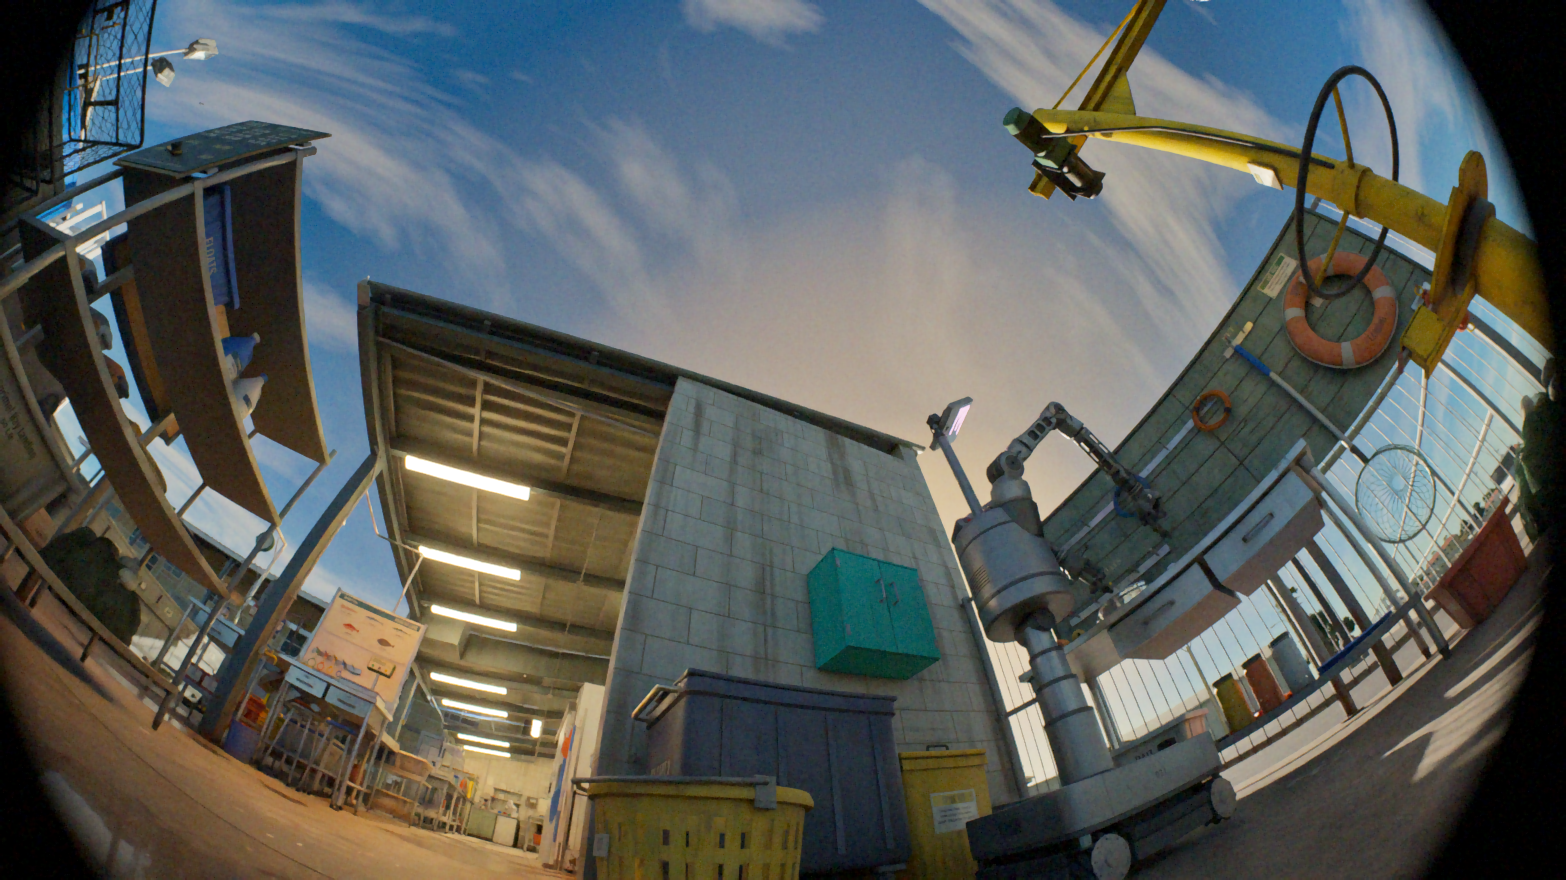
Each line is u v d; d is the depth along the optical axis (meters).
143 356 0.782
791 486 3.295
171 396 0.878
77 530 0.381
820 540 2.994
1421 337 0.335
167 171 0.426
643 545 2.353
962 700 2.410
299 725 1.919
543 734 8.327
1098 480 2.254
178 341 0.756
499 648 6.394
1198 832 0.614
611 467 4.353
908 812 1.325
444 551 4.568
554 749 9.904
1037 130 1.591
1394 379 0.762
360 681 2.566
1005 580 1.382
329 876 0.381
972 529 1.608
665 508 2.618
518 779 9.864
